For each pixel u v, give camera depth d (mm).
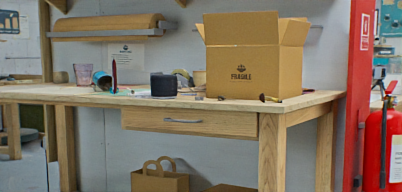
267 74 1561
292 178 2130
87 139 2653
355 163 1877
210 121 1564
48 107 2700
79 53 2590
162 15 2241
